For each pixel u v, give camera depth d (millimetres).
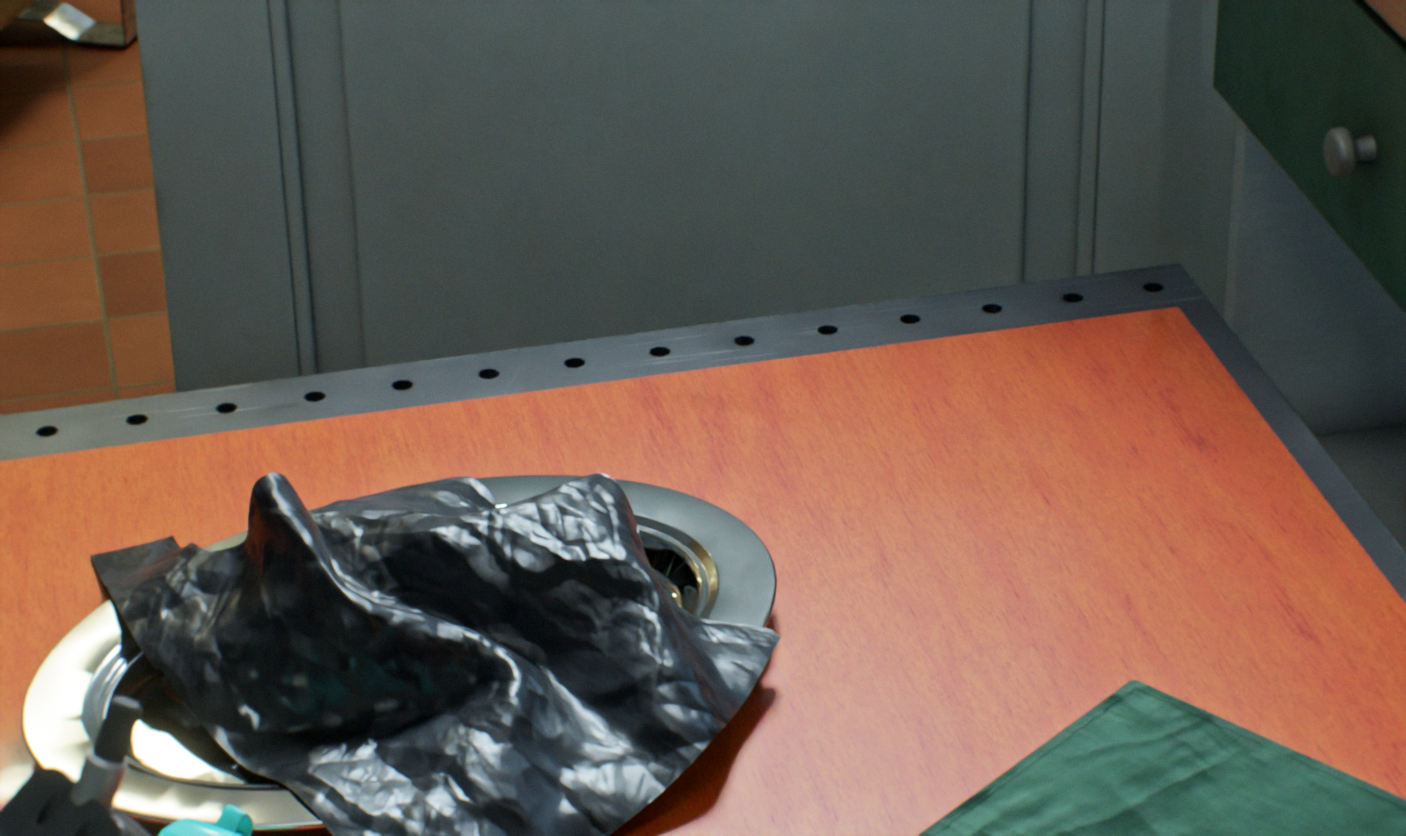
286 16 2734
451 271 2823
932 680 1742
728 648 1728
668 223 2768
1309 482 1901
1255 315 2481
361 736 1674
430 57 2729
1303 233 2456
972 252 2735
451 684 1676
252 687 1693
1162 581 1818
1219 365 2017
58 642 1787
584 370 2027
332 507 1789
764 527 1872
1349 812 1638
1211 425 1957
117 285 3696
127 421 1989
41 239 3793
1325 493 1892
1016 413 1973
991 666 1752
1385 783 1660
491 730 1640
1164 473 1913
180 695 1711
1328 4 2168
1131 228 2699
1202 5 2597
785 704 1727
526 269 2810
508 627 1705
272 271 2849
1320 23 2186
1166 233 2696
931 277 2752
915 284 2758
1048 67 2652
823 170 2721
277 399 2004
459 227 2801
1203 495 1892
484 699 1662
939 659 1759
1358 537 1853
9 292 3687
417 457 1943
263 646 1692
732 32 2675
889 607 1801
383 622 1673
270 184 2809
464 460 1939
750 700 1730
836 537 1861
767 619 1755
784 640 1776
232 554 1752
